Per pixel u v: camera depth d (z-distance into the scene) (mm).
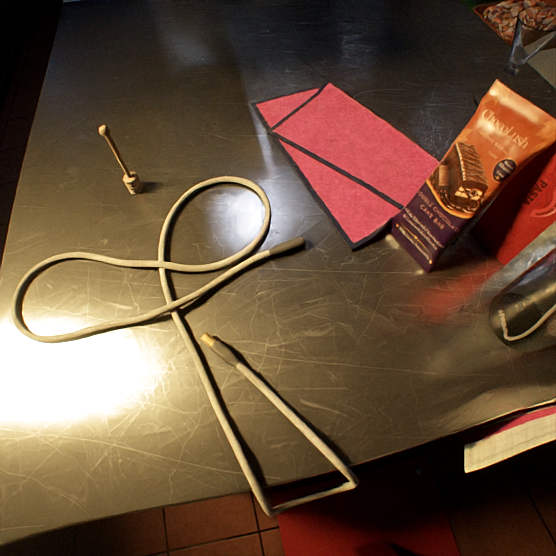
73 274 402
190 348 348
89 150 503
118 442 313
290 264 399
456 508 988
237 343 358
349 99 519
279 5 708
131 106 549
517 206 331
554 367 331
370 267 394
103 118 538
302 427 307
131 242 420
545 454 1046
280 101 532
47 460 305
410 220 379
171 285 391
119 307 380
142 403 331
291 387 336
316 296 380
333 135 488
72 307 381
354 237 409
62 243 423
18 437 315
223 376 343
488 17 719
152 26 684
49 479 297
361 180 447
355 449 306
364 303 374
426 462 1046
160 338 362
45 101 573
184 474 300
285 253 406
